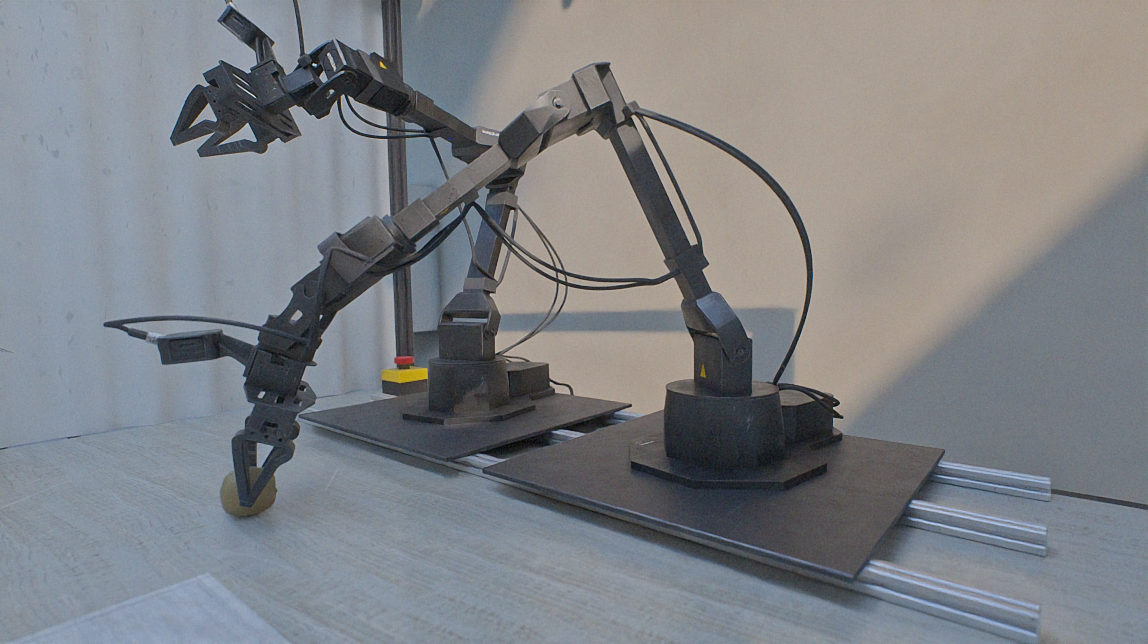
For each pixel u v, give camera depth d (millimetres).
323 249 538
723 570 454
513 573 454
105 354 936
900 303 1188
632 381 1663
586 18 1680
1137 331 957
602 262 1705
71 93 888
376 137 866
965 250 1107
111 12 923
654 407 1618
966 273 1109
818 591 421
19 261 855
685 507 514
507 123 1935
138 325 962
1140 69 933
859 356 1248
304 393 599
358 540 518
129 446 845
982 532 495
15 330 855
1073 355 1013
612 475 603
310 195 1179
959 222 1110
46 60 870
